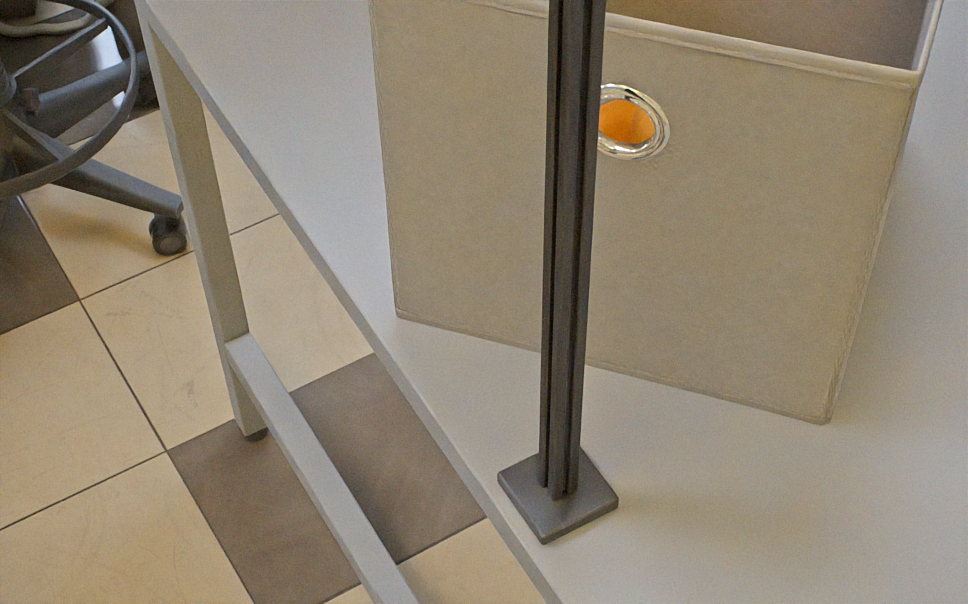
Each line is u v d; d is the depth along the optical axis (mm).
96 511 1949
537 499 1017
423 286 1096
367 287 1155
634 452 1054
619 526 1017
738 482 1036
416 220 1045
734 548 1004
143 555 1906
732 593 983
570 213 804
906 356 1101
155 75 1535
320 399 2053
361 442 2007
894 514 1017
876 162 871
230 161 2346
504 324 1098
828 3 1189
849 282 950
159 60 1498
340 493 1699
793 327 998
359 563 1642
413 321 1132
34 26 2536
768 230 939
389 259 1173
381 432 2016
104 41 2533
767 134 881
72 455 2005
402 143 991
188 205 1669
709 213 944
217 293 1774
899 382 1086
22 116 2190
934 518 1014
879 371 1093
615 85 890
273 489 1964
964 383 1084
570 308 875
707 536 1010
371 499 1950
